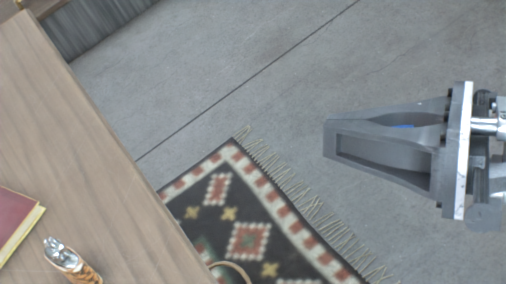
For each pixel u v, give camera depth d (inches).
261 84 79.68
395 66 74.70
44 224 34.93
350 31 79.91
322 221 66.39
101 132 37.45
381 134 15.38
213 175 73.99
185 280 30.29
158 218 32.77
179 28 90.32
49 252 30.24
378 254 62.65
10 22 46.48
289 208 68.57
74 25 91.12
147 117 82.68
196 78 83.81
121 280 31.41
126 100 85.63
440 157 14.45
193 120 79.87
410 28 77.15
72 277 30.97
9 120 40.58
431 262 60.59
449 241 61.17
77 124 38.45
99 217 34.00
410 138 15.01
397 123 16.76
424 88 71.73
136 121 82.90
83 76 91.05
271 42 83.16
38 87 41.48
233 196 71.47
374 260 62.44
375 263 62.24
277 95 77.88
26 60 43.44
